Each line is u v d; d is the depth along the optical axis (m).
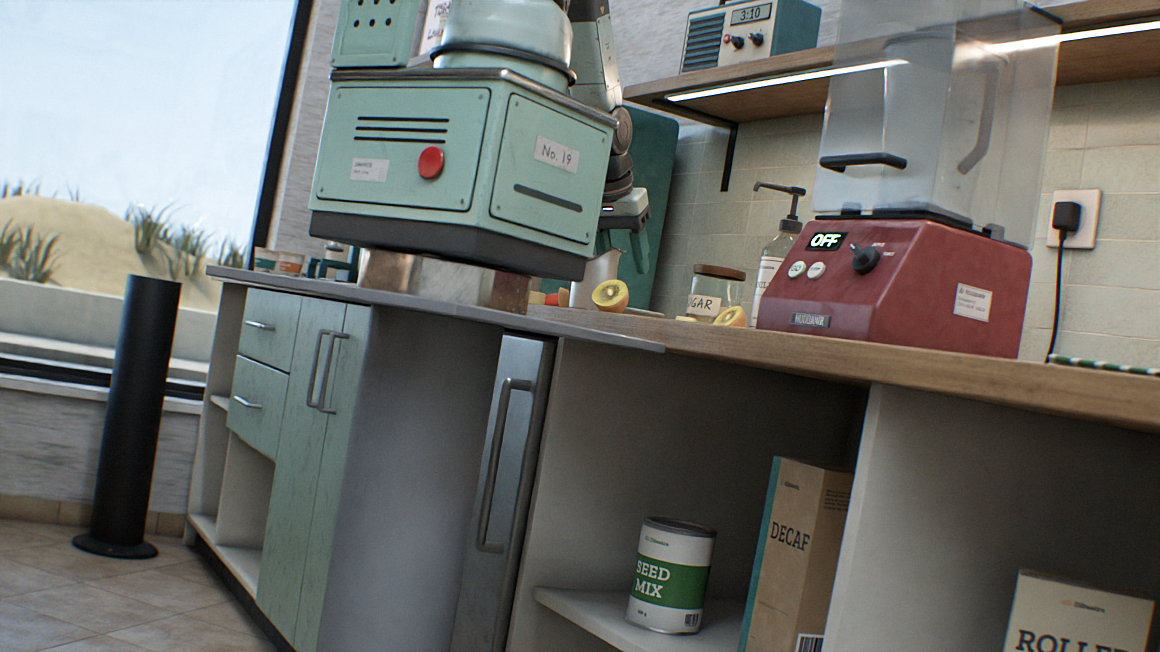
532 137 1.223
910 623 1.194
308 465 2.654
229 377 3.869
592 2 1.684
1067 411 0.902
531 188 1.234
